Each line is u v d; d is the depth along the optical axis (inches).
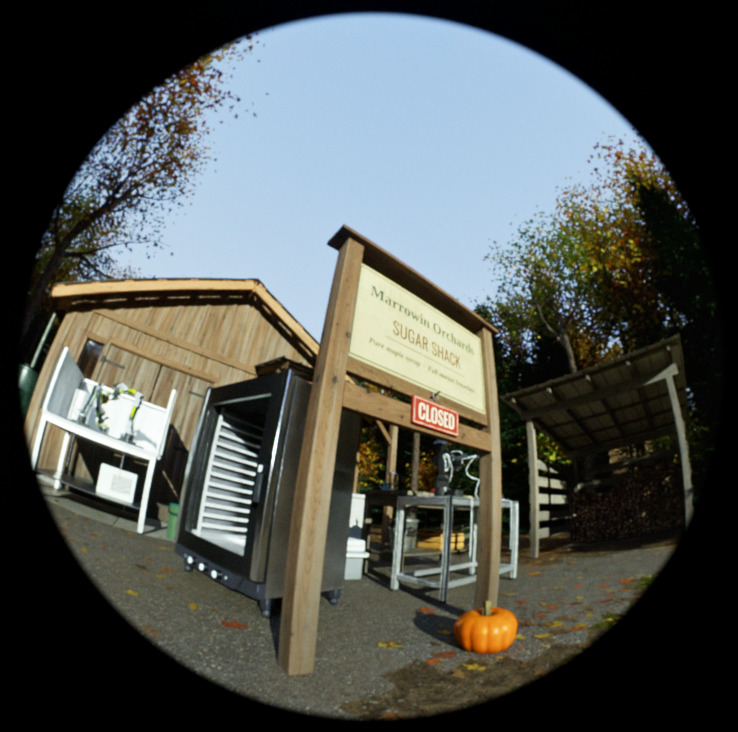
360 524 164.95
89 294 130.10
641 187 288.18
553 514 164.20
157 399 142.81
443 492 86.21
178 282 156.16
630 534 138.65
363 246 56.38
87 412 82.85
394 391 52.12
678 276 225.09
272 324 201.73
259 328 194.79
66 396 92.49
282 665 26.35
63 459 93.10
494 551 53.58
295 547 33.24
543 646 31.40
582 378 142.42
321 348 46.33
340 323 47.07
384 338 54.00
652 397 140.25
